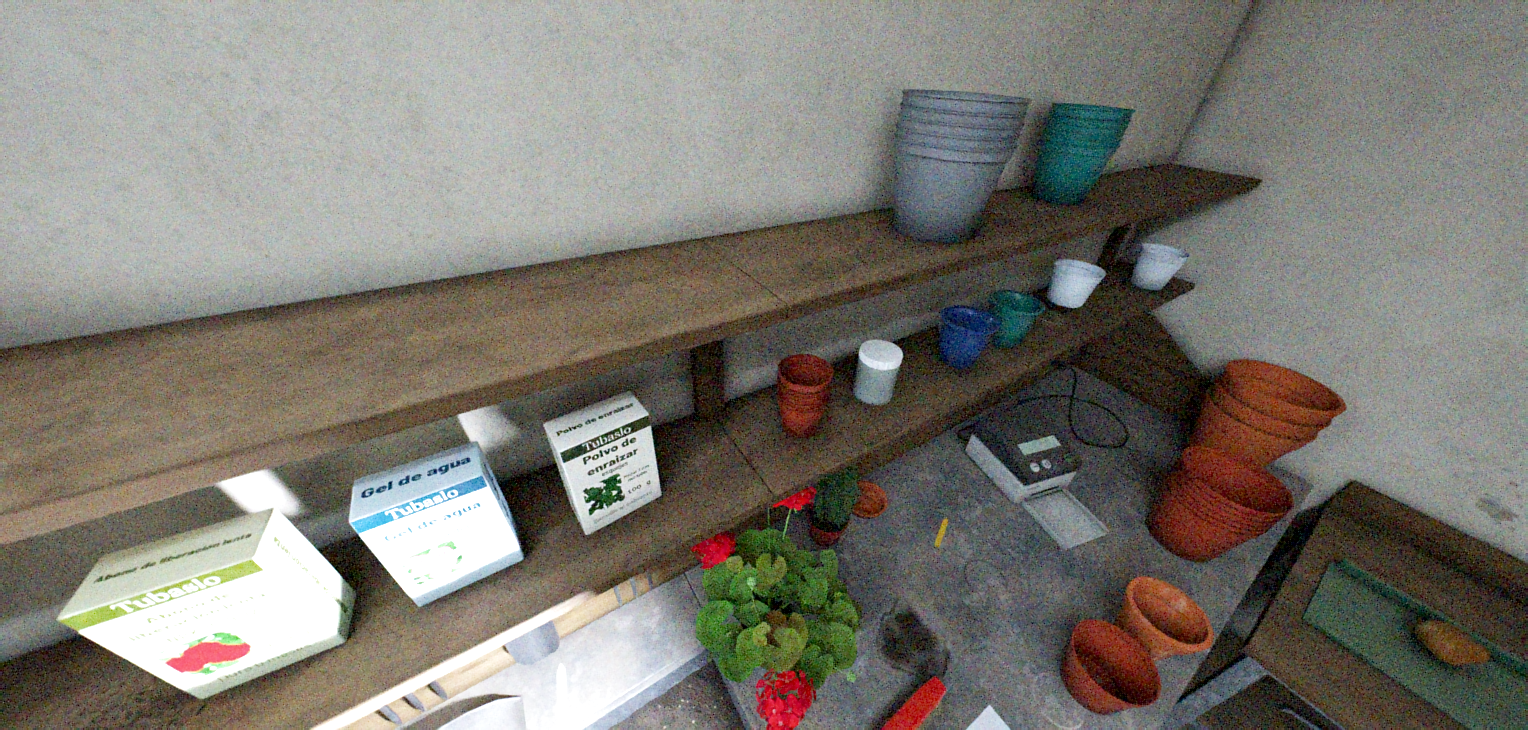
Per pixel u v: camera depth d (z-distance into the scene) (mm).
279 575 405
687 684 884
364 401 318
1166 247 1370
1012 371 958
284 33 348
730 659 735
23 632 443
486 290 466
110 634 358
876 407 836
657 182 563
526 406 618
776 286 509
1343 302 1198
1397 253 1105
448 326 405
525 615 503
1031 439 1217
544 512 614
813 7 560
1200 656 915
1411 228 1078
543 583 534
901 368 946
